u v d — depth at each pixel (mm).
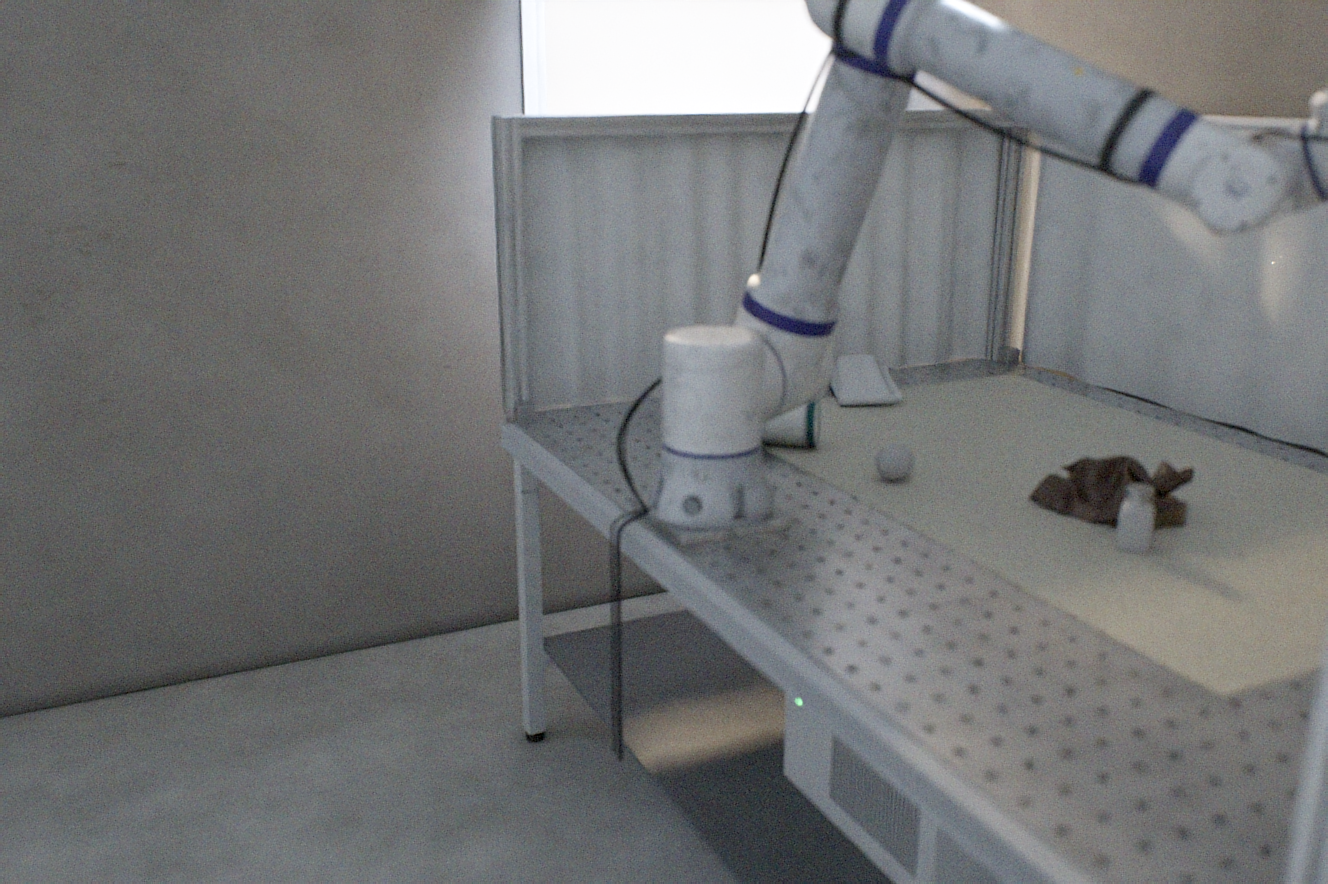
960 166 2906
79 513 2802
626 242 2574
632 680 2520
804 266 1884
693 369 1815
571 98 3056
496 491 3230
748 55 3229
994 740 1317
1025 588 1696
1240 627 1580
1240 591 1689
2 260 2602
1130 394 2807
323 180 2835
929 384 2804
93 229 2660
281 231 2826
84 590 2852
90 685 2916
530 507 2569
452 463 3156
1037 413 2565
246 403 2895
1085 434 2418
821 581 1718
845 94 1772
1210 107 2516
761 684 2505
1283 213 1444
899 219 2854
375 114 2846
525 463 2366
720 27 3174
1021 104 1510
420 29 2838
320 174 2829
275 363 2899
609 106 3103
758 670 2563
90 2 2546
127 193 2669
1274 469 2208
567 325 2570
